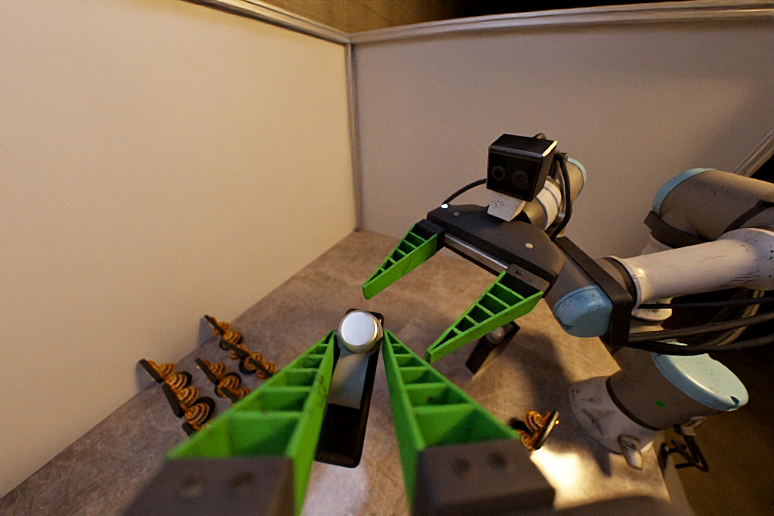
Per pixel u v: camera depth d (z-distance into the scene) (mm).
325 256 764
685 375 243
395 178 719
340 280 667
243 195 457
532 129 464
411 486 52
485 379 433
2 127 194
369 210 856
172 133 319
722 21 271
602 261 209
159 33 268
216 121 366
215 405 378
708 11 265
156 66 277
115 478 288
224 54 339
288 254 633
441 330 530
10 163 204
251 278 544
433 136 584
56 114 220
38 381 267
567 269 219
